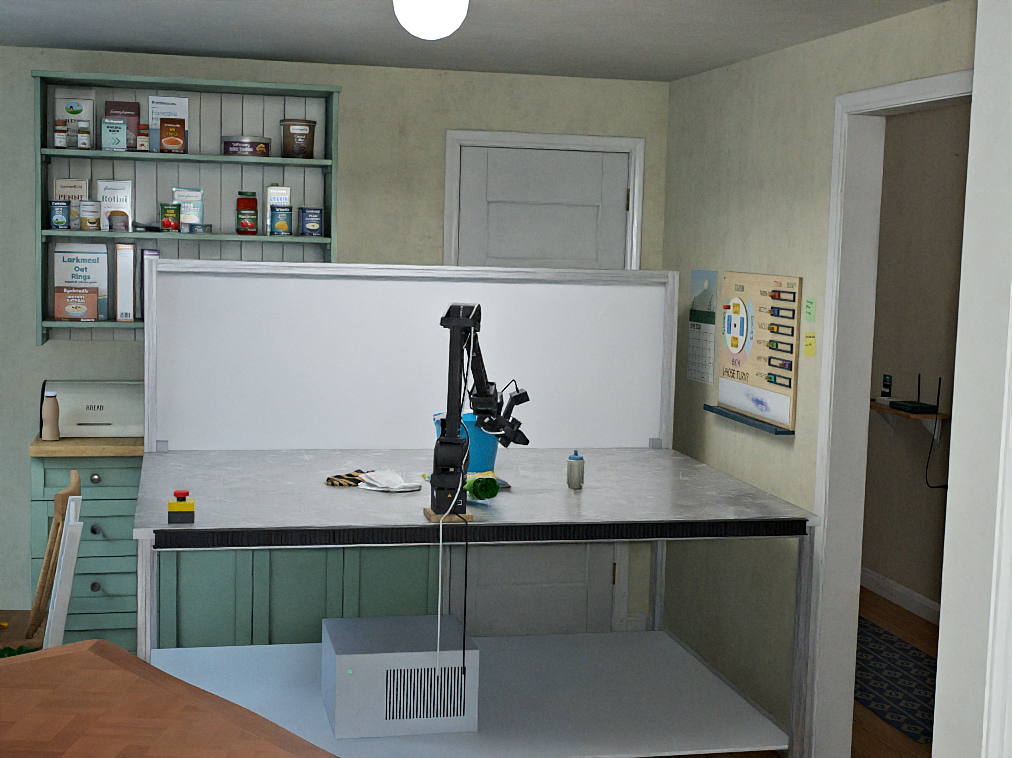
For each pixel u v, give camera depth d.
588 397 5.257
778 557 4.808
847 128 4.329
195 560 5.175
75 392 5.251
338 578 5.291
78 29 4.810
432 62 5.449
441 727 4.204
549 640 5.198
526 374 5.195
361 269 4.991
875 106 4.137
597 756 4.062
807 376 4.593
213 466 4.640
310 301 4.995
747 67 5.090
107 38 5.022
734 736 4.252
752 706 4.529
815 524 4.086
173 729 2.680
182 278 4.891
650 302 5.270
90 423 5.164
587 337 5.231
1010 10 1.787
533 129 5.795
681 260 5.747
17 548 5.527
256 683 4.617
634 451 5.221
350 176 5.654
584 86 5.822
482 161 5.765
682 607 5.718
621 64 5.343
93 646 3.188
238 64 5.514
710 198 5.437
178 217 5.281
